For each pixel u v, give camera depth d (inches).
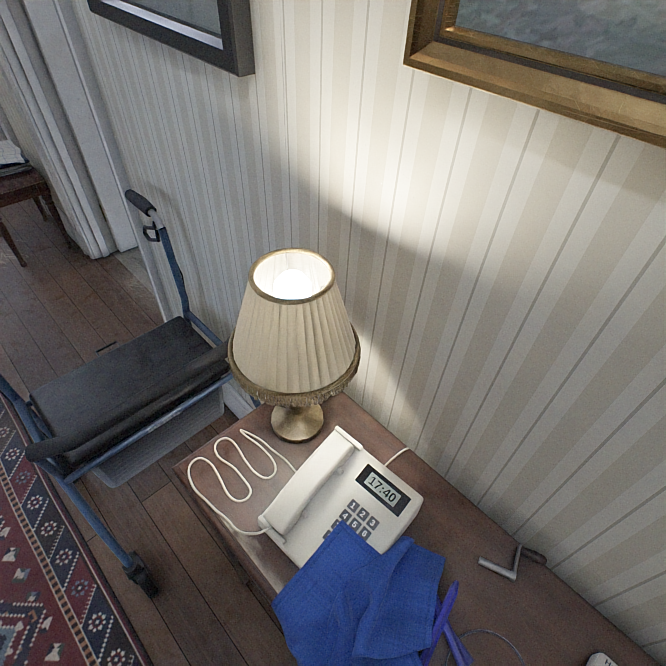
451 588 24.64
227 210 38.04
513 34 14.80
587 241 17.02
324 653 23.29
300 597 25.46
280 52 24.08
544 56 14.03
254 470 30.96
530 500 27.29
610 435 20.62
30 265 92.28
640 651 24.62
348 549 26.05
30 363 74.32
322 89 23.16
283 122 26.80
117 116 45.87
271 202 32.24
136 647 47.69
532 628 25.11
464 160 19.16
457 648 23.54
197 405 48.03
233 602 51.17
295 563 26.66
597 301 17.90
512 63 14.85
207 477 30.60
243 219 36.71
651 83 12.44
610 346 18.44
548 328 20.23
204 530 56.62
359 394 36.92
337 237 28.50
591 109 13.50
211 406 50.20
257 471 31.05
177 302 64.20
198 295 55.44
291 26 22.60
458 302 23.54
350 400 35.57
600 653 23.43
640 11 12.23
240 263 41.46
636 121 12.86
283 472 31.07
